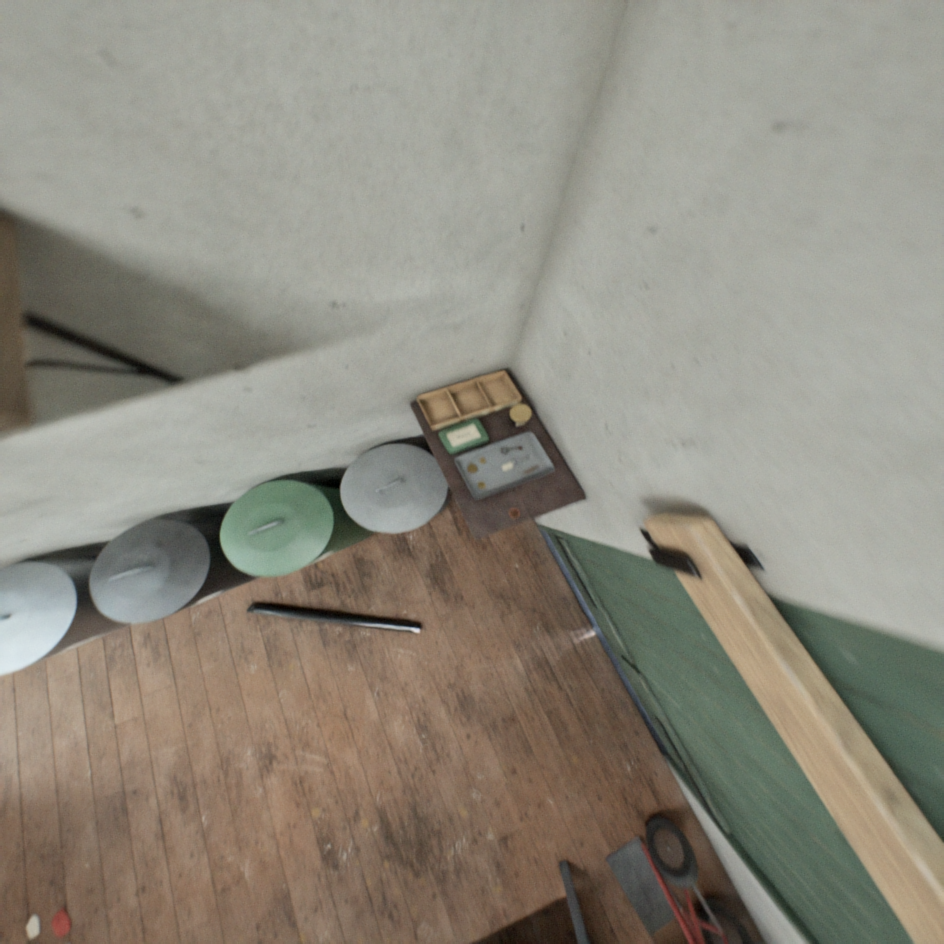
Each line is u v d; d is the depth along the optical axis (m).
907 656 0.224
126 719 1.202
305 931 1.034
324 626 1.301
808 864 0.552
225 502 1.042
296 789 1.143
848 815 0.301
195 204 0.227
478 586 1.351
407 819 1.120
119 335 0.308
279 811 1.124
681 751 0.936
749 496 0.287
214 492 0.897
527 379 0.679
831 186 0.157
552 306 0.450
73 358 0.315
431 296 0.408
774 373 0.220
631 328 0.327
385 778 1.154
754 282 0.206
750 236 0.197
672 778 1.160
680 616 0.570
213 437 0.576
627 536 0.573
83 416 0.403
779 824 0.585
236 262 0.278
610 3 0.199
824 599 0.264
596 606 1.087
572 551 1.104
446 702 1.225
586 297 0.371
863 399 0.183
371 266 0.331
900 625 0.219
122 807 1.124
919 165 0.132
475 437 0.663
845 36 0.134
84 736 1.185
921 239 0.140
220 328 0.342
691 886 0.929
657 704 0.971
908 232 0.142
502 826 1.116
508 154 0.268
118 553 0.834
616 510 0.565
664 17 0.187
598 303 0.356
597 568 0.921
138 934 1.029
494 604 1.332
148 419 0.456
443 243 0.334
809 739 0.303
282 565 0.840
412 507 0.877
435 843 1.101
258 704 1.219
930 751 0.262
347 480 0.914
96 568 0.838
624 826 1.118
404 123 0.222
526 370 0.660
